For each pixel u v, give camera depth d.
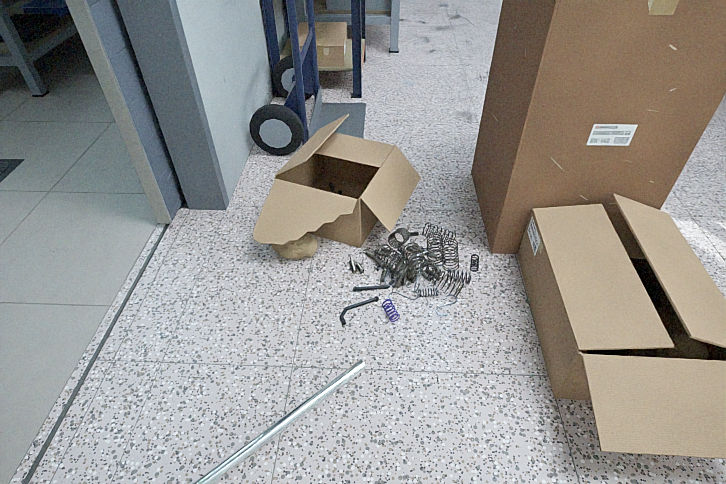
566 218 1.169
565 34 0.924
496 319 1.175
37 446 0.945
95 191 1.590
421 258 1.309
